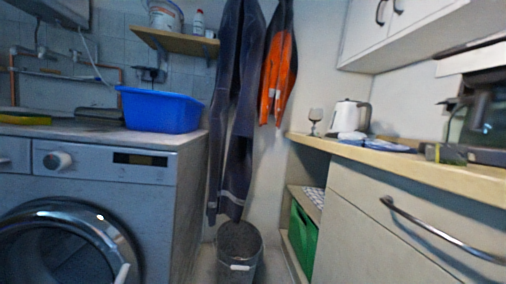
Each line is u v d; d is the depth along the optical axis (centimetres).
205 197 103.1
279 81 84.9
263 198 106.6
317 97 100.8
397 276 32.9
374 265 37.8
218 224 106.7
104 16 87.6
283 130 101.9
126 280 38.9
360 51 79.8
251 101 82.6
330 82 100.2
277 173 105.1
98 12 87.2
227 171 100.4
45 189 39.5
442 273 26.5
